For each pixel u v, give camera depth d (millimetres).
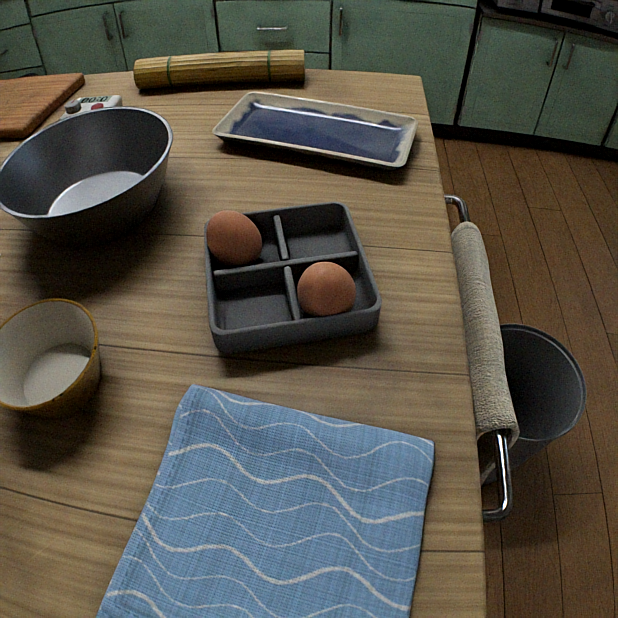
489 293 511
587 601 892
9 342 319
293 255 413
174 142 542
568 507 1051
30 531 260
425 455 290
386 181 491
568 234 1696
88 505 276
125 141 485
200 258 417
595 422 1200
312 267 333
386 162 478
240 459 294
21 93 625
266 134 537
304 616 234
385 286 398
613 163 2046
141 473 292
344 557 256
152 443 306
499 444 406
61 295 389
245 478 287
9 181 411
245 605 237
